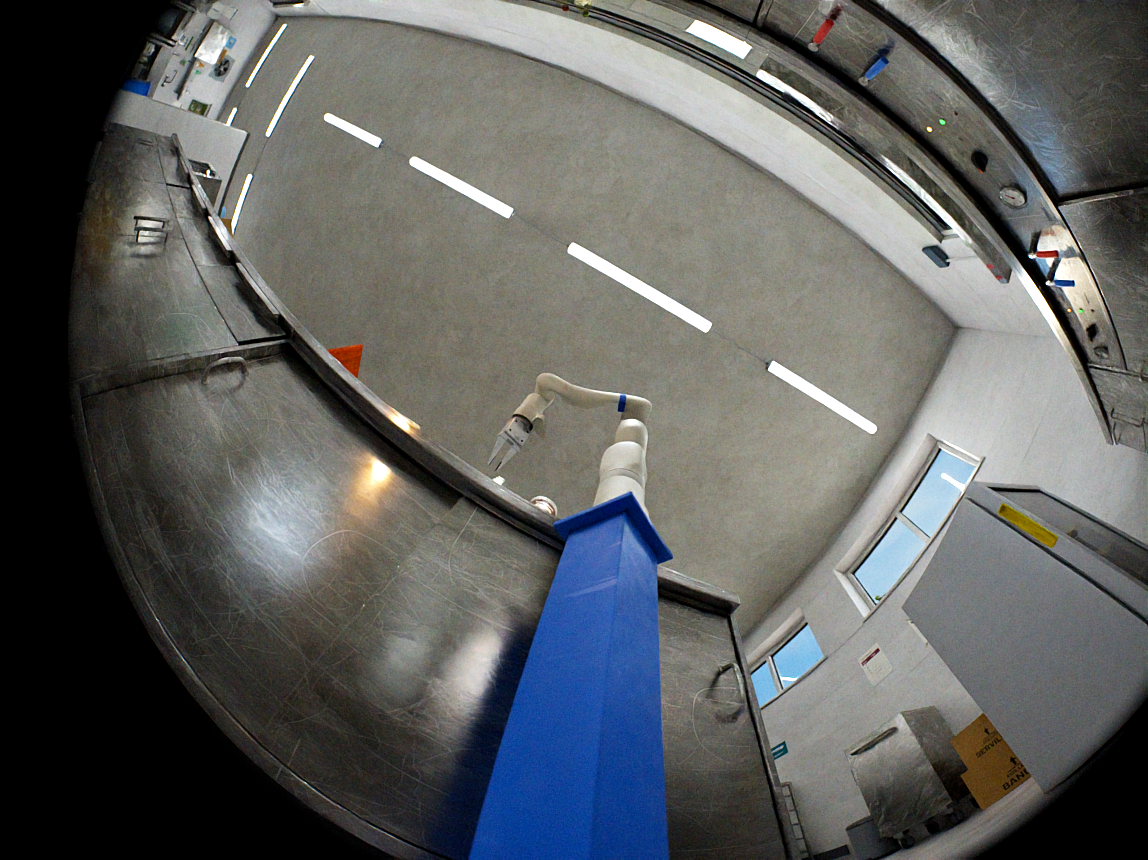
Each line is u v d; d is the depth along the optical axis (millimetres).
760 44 591
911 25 369
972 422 2150
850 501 2921
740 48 2482
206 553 127
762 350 2745
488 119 2473
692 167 2591
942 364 2776
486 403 2700
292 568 243
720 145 2552
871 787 607
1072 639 205
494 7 1680
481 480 654
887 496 2624
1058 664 197
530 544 614
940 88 442
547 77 2458
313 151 2357
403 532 461
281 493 320
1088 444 1084
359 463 516
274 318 570
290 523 296
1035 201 475
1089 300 514
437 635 318
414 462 637
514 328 2654
